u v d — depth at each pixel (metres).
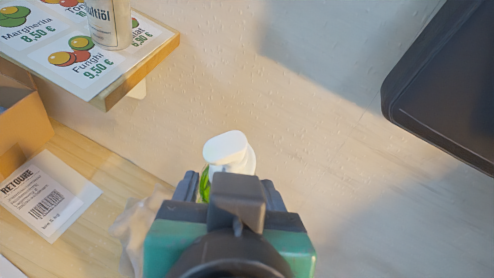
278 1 0.292
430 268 0.457
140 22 0.342
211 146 0.160
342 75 0.314
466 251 0.405
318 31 0.295
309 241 0.121
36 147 0.556
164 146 0.527
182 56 0.383
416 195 0.377
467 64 0.196
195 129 0.465
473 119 0.212
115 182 0.567
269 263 0.088
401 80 0.233
